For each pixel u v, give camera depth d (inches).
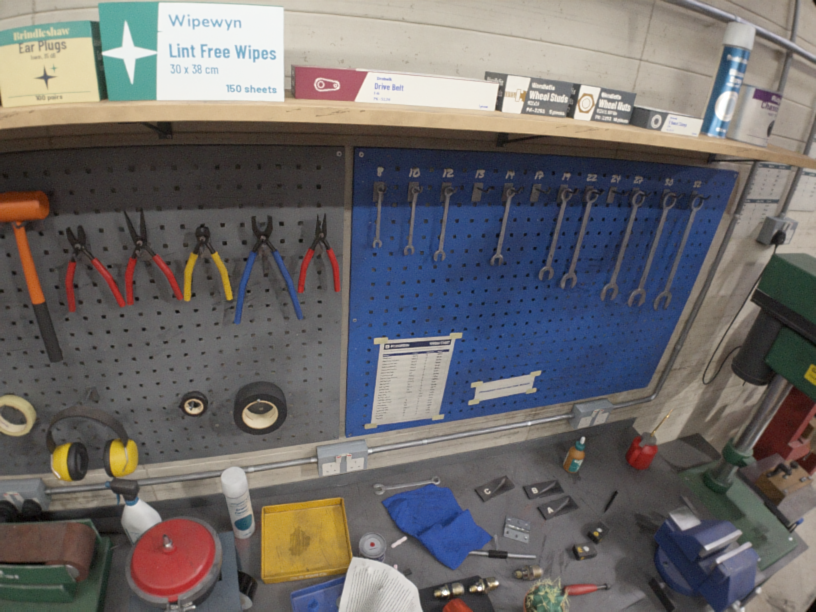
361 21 29.69
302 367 42.24
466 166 36.55
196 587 31.75
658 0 34.46
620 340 54.15
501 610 41.95
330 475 52.91
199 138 30.57
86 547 35.21
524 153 37.89
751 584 39.00
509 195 38.51
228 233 33.73
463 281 42.51
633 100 30.36
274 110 21.88
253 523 46.65
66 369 35.24
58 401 36.48
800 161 34.79
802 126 46.60
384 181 35.20
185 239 32.98
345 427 48.64
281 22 21.15
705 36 37.35
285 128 31.95
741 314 61.69
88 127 27.93
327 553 45.80
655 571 46.05
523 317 47.25
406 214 37.21
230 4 20.06
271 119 22.06
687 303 56.11
